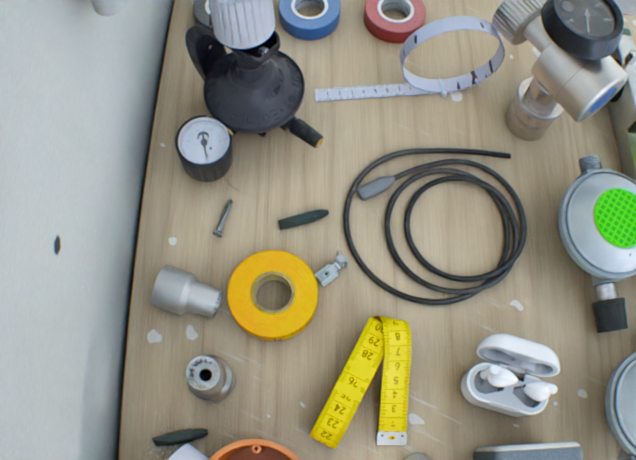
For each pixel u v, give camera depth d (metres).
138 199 0.457
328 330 0.423
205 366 0.377
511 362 0.386
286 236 0.446
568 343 0.425
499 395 0.381
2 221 0.241
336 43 0.509
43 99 0.277
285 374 0.411
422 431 0.400
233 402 0.403
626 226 0.391
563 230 0.404
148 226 0.445
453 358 0.419
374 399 0.407
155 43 0.484
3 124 0.238
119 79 0.396
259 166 0.465
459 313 0.430
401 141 0.477
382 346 0.392
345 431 0.399
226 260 0.438
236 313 0.408
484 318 0.429
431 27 0.425
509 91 0.499
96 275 0.364
